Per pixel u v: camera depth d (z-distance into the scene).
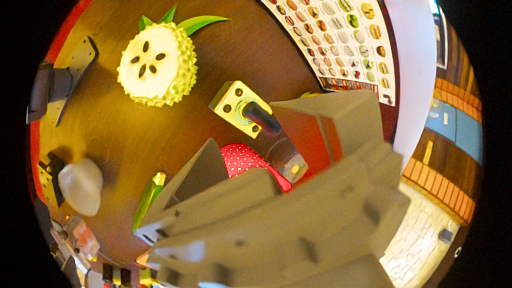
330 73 0.293
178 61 0.137
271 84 0.305
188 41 0.142
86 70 0.098
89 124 0.140
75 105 0.105
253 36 0.239
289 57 0.296
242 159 0.252
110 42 0.109
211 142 0.105
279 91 0.323
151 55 0.123
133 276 0.310
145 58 0.122
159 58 0.126
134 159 0.220
